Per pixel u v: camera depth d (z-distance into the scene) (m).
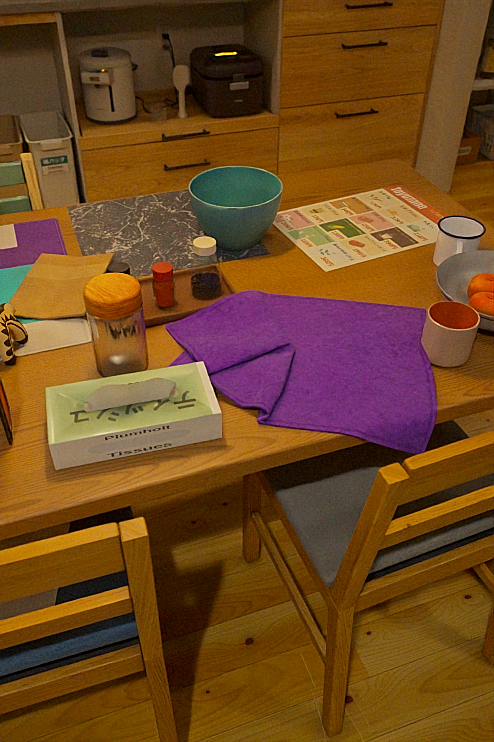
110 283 0.947
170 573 1.555
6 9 2.198
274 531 1.655
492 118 3.346
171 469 0.882
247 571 1.561
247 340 1.078
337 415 0.959
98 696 1.337
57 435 0.859
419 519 0.927
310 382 1.014
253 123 2.752
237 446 0.915
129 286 0.943
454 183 3.220
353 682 1.363
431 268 1.280
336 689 1.186
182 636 1.436
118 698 1.334
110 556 0.736
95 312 0.931
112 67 2.547
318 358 1.059
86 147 2.580
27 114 2.769
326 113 2.837
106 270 1.261
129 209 1.455
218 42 2.927
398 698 1.340
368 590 1.083
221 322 1.130
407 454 1.271
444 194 1.531
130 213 1.441
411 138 3.059
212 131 2.714
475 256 1.196
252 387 1.002
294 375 1.026
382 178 1.595
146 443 0.893
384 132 2.991
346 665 1.153
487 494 0.963
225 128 2.725
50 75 2.779
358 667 1.387
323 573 1.076
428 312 1.027
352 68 2.751
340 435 0.936
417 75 2.871
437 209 1.470
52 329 1.114
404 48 2.774
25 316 1.132
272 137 2.820
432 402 0.982
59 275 1.233
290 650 1.414
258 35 2.781
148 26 2.791
